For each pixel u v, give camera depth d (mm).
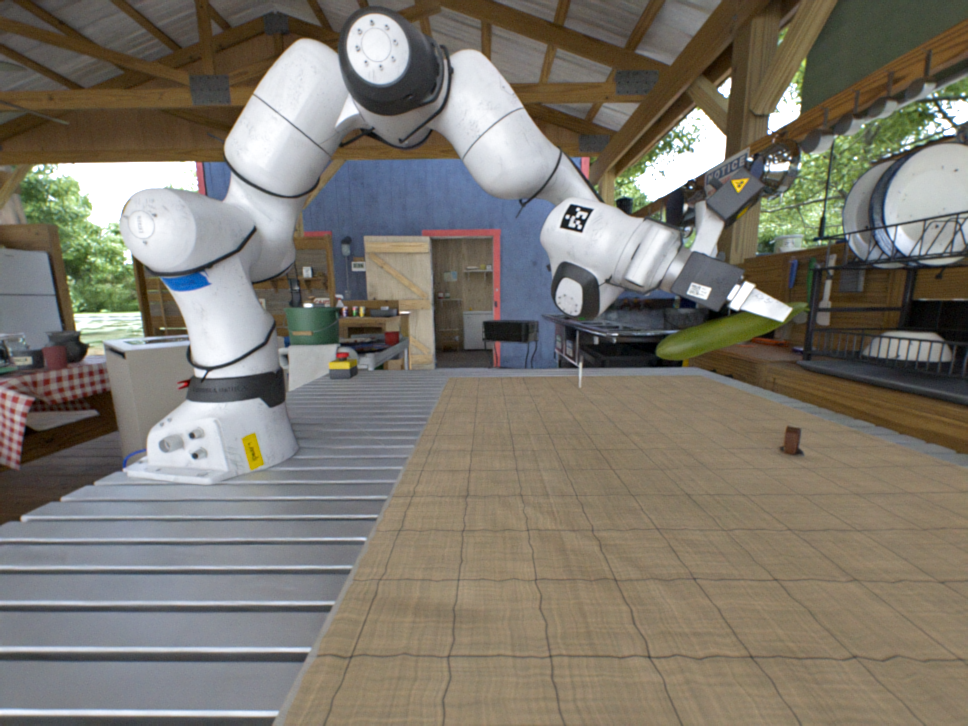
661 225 444
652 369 1257
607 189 4063
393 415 782
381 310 4047
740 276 393
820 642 257
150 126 4053
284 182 487
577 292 526
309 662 247
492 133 473
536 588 308
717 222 422
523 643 259
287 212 528
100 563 345
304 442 637
